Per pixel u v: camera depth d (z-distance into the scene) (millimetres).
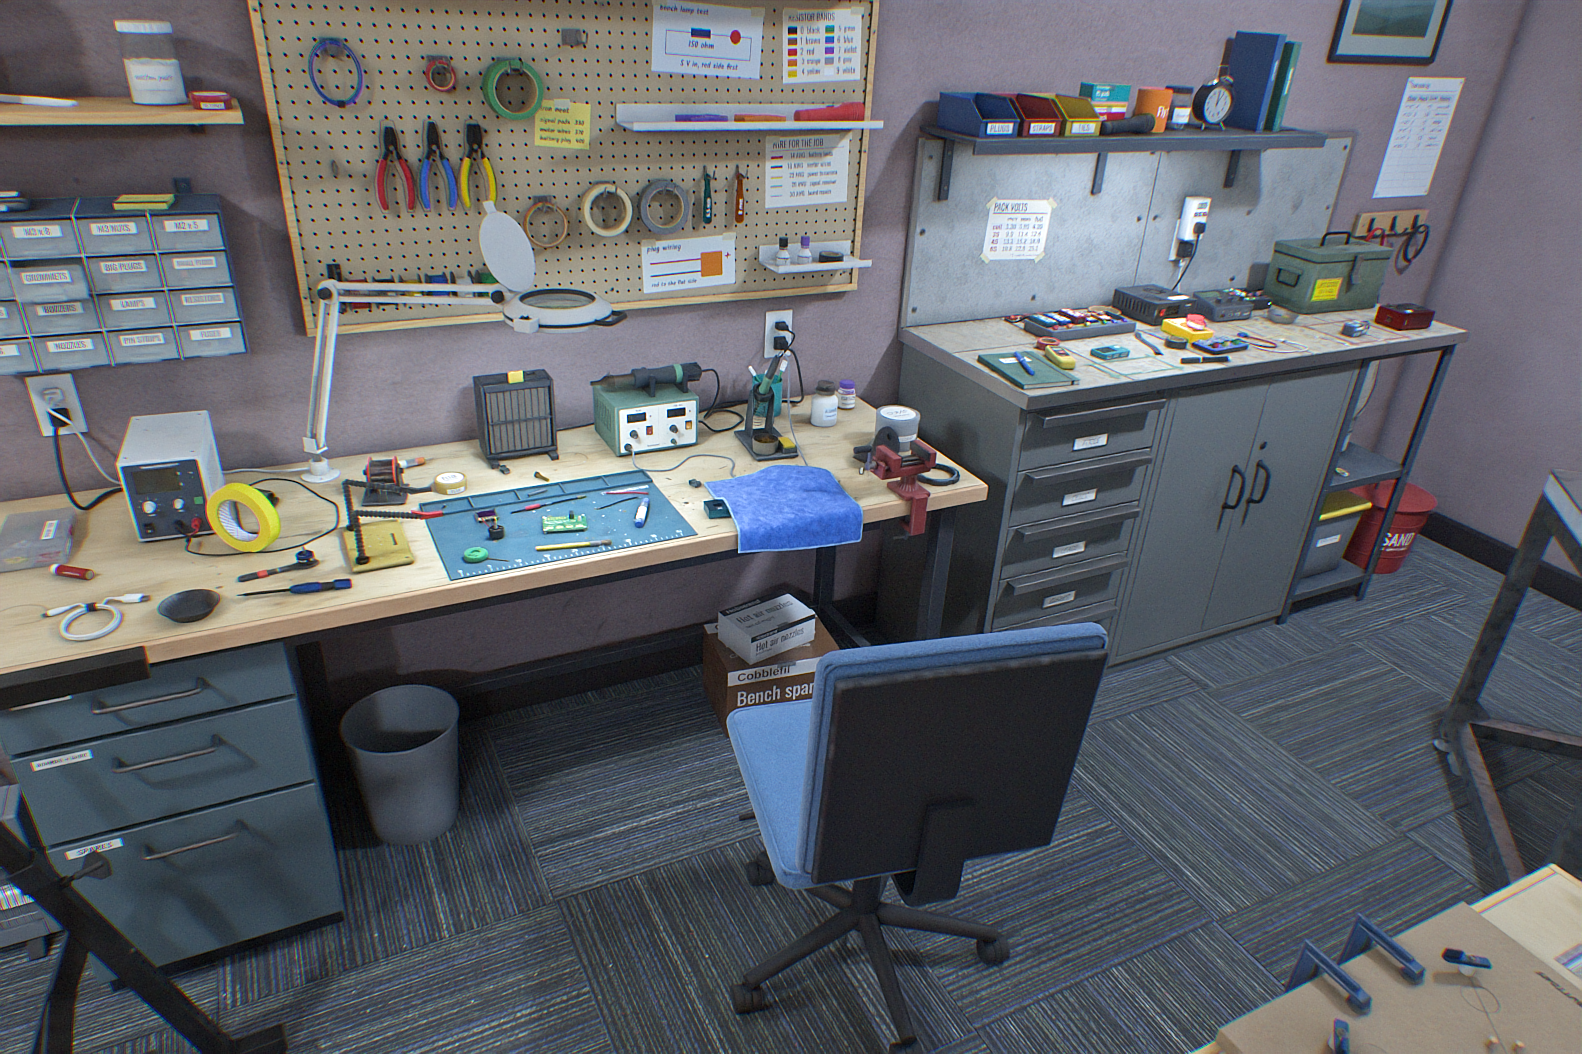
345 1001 1894
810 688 2621
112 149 1776
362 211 1973
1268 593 3107
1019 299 2816
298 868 1891
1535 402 3409
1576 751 2580
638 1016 1898
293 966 1953
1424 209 3427
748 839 2301
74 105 1631
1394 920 2193
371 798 2168
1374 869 2320
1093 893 2215
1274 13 2789
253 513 1765
